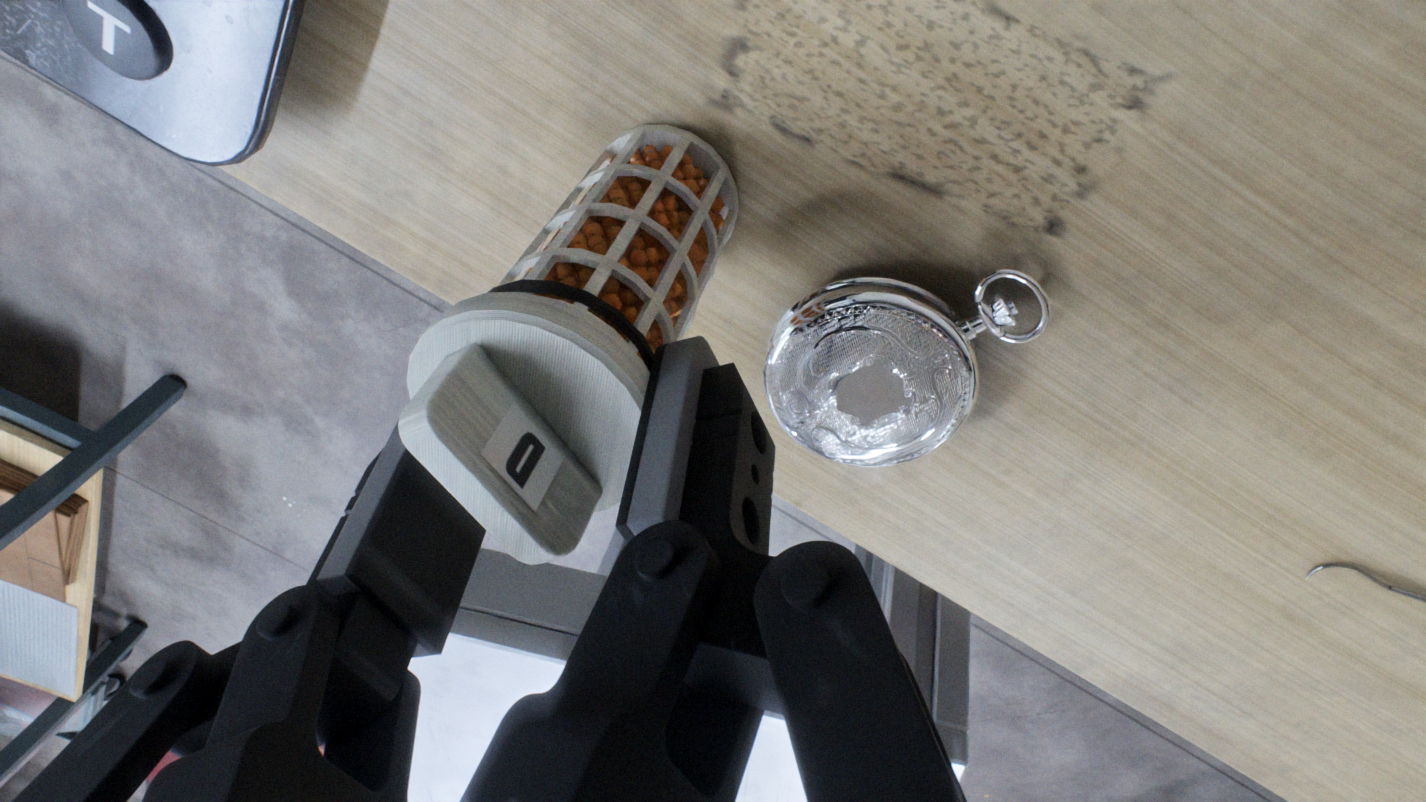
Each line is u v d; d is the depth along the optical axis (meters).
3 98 1.336
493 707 0.442
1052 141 0.165
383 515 0.130
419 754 0.498
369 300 1.410
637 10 0.169
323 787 0.106
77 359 1.694
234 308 1.499
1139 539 0.220
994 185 0.173
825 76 0.168
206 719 0.118
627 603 0.097
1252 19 0.145
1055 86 0.159
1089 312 0.185
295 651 0.113
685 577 0.097
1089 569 0.230
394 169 0.206
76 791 0.111
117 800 0.112
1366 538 0.203
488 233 0.211
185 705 0.117
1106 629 0.242
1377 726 0.239
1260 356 0.181
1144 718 1.577
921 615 0.435
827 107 0.171
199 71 0.181
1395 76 0.147
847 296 0.184
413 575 0.133
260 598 2.105
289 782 0.101
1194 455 0.200
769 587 0.091
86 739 0.117
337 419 1.616
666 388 0.124
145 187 1.377
